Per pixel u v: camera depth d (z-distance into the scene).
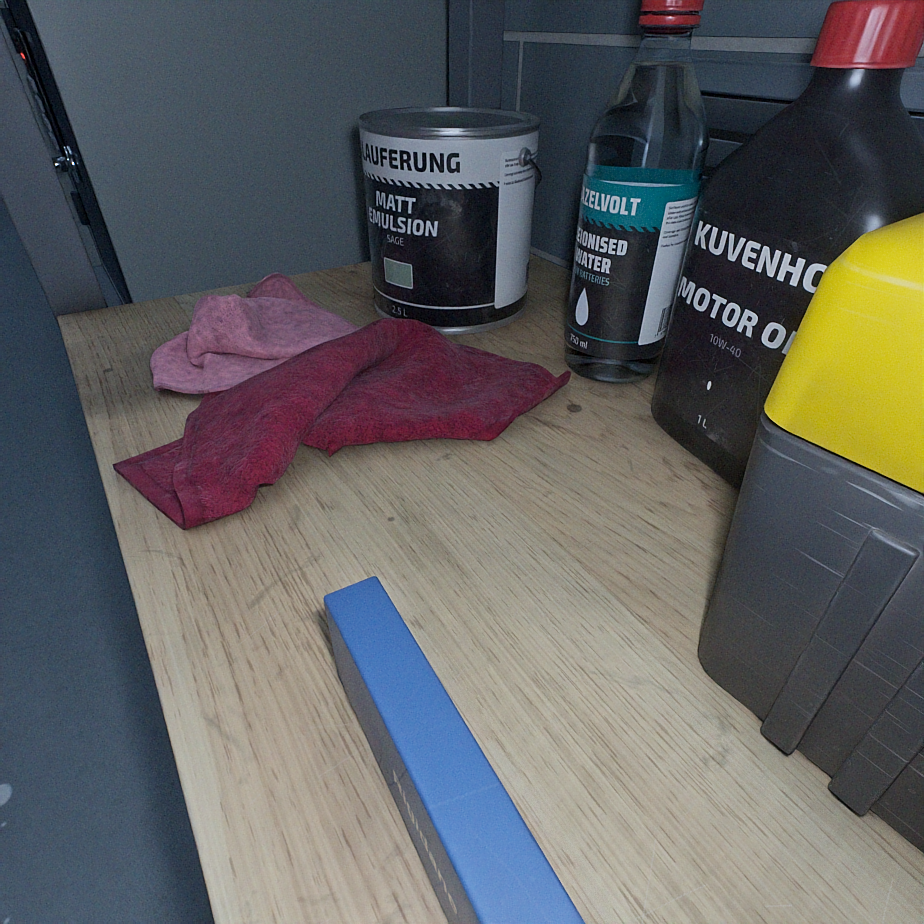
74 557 0.647
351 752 0.226
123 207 0.699
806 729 0.211
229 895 0.190
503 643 0.266
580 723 0.236
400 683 0.194
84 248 0.539
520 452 0.385
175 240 0.744
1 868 0.415
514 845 0.156
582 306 0.435
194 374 0.458
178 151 0.701
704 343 0.348
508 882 0.150
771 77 0.462
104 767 0.468
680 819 0.209
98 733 0.490
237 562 0.305
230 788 0.216
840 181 0.263
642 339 0.433
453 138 0.439
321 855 0.199
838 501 0.174
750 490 0.199
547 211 0.746
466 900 0.150
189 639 0.267
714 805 0.213
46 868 0.415
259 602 0.284
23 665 0.540
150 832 0.431
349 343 0.407
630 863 0.198
